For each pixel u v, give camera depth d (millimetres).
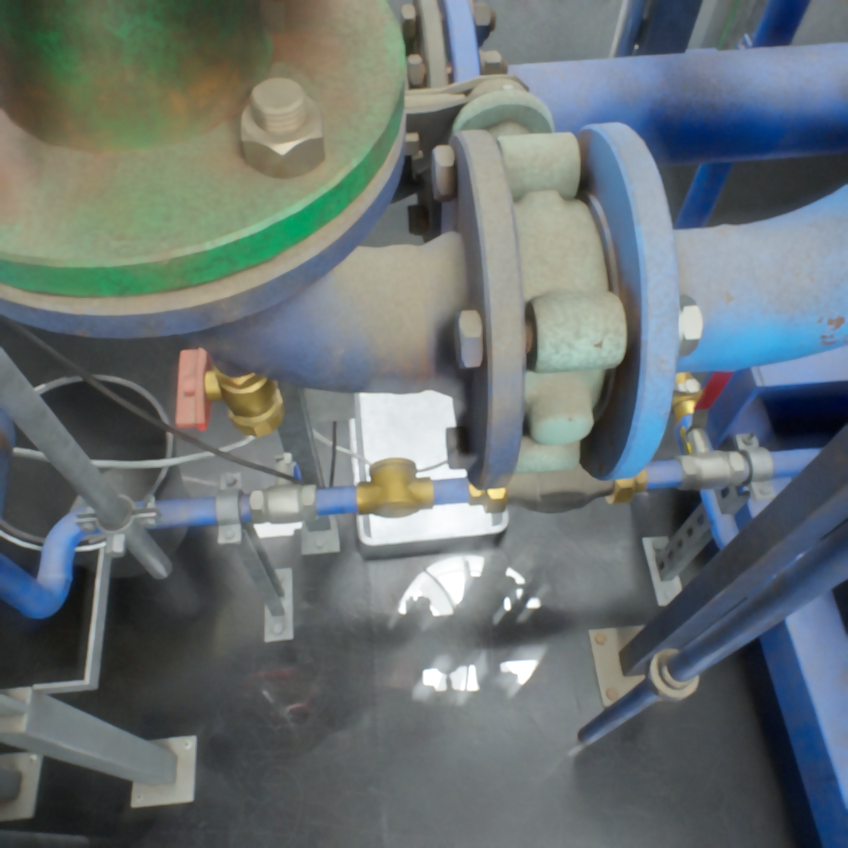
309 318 358
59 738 769
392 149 278
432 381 395
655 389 339
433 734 1204
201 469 1420
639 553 1353
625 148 349
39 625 1276
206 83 241
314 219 243
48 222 229
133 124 238
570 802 1160
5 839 889
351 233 265
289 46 271
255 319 343
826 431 1345
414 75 566
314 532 1357
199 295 244
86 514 806
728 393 1139
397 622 1288
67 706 793
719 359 403
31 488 1253
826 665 1051
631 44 709
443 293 373
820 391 1265
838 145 660
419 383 394
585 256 364
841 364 1071
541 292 360
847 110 633
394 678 1244
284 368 373
